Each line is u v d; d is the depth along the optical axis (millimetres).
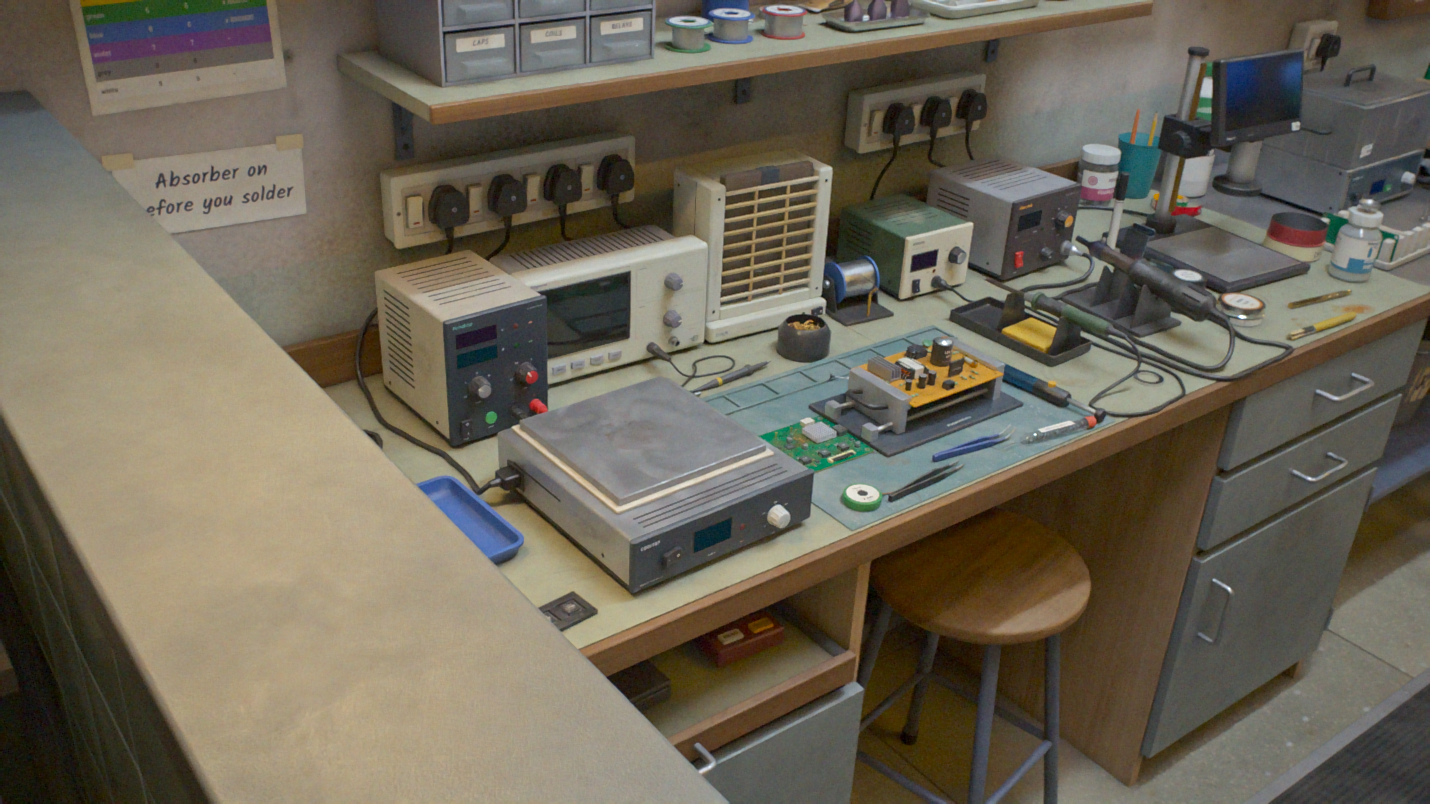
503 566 1274
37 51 1258
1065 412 1599
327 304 1554
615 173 1649
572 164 1638
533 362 1479
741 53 1514
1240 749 2191
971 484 1448
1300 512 2019
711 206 1636
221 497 660
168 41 1325
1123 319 1838
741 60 1486
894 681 2304
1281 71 1934
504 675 551
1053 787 1977
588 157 1648
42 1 1244
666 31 1594
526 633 576
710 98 1775
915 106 1953
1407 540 2774
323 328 1564
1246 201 2391
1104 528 2002
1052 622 1667
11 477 971
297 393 758
